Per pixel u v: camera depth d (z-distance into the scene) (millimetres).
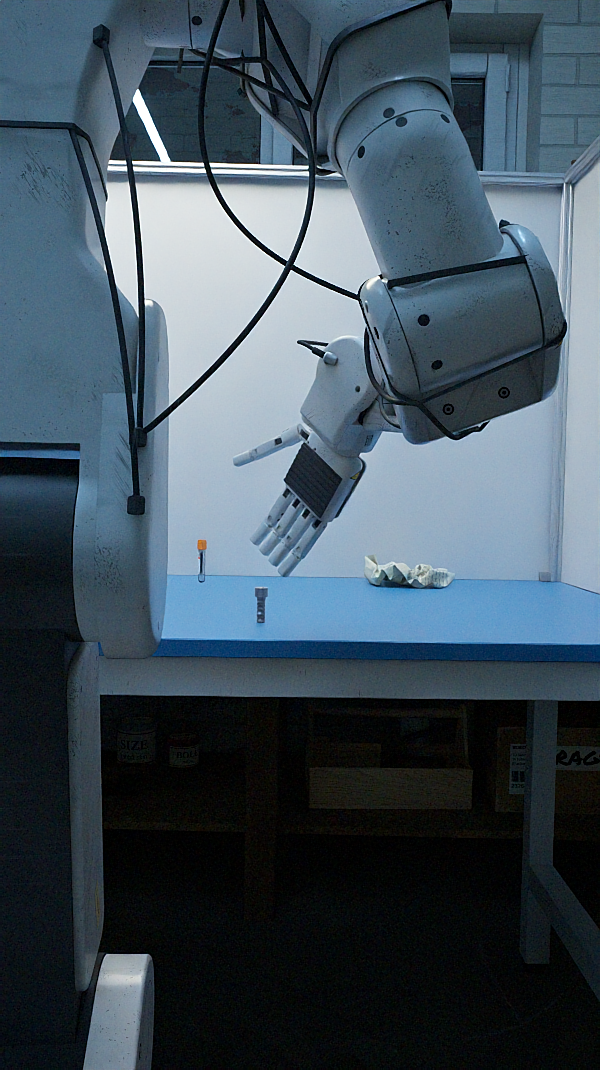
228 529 1760
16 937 650
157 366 612
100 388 604
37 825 634
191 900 2050
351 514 1765
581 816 2112
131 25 649
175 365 1740
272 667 1031
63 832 636
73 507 587
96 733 702
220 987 1694
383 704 2642
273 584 1617
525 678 1040
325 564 1768
